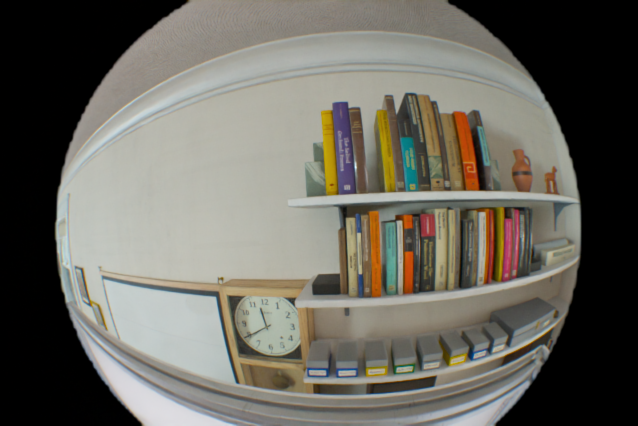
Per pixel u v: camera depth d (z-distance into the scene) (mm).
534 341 516
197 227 903
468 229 530
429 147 539
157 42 451
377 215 562
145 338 998
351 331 843
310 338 777
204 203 892
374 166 795
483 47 523
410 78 748
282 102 823
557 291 678
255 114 840
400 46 682
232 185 870
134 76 598
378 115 555
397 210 794
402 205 790
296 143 826
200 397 204
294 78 810
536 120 649
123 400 352
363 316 833
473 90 708
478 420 193
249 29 585
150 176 931
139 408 317
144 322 985
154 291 950
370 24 591
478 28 384
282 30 624
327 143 574
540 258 575
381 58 728
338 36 664
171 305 938
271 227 858
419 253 560
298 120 820
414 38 623
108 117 814
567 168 540
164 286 935
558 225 670
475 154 550
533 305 615
